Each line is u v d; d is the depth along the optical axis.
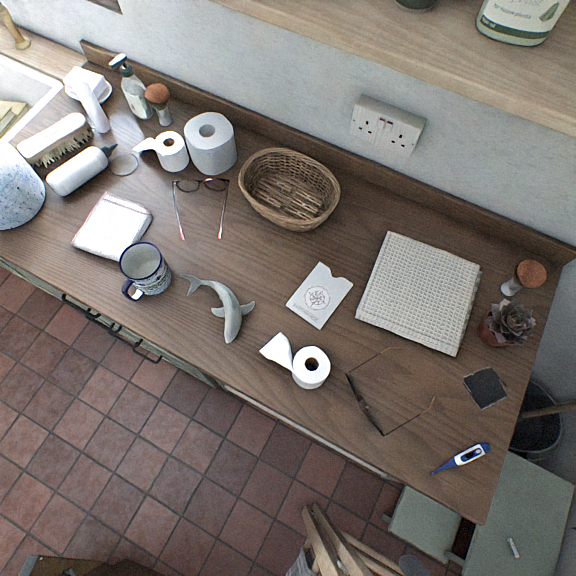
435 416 0.850
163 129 1.133
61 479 1.635
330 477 1.644
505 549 1.188
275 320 0.927
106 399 1.753
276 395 0.864
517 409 0.856
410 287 0.934
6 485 1.625
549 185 0.837
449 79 0.512
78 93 1.022
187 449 1.680
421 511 1.412
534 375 1.568
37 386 1.772
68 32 1.191
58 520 1.580
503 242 1.006
